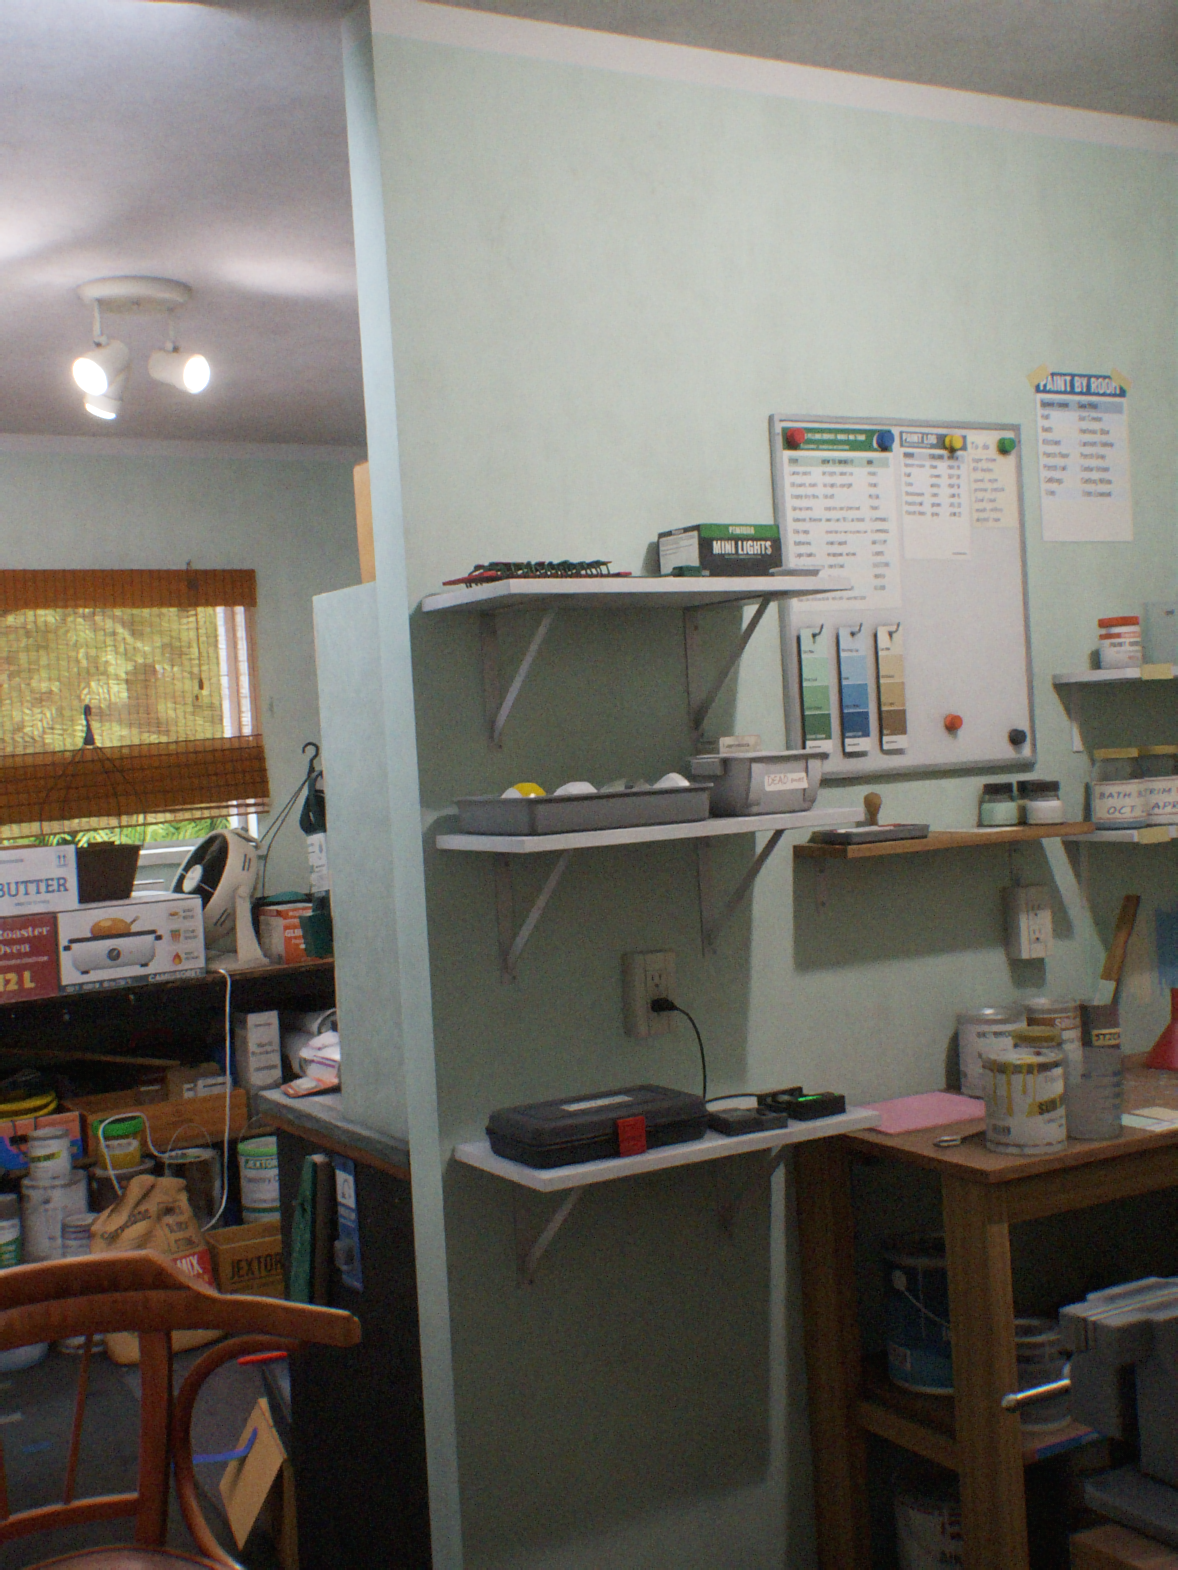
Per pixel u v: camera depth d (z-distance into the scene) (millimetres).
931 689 2962
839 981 2877
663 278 2726
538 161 2622
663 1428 2703
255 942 5327
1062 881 3118
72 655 5591
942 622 2975
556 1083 2619
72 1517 2419
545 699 2617
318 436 5887
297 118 2962
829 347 2880
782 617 2819
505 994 2580
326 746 2843
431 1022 2525
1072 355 3142
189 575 5758
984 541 3022
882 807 2924
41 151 3056
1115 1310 1292
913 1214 2945
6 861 4897
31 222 3443
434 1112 2533
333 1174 2913
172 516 5797
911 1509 2731
